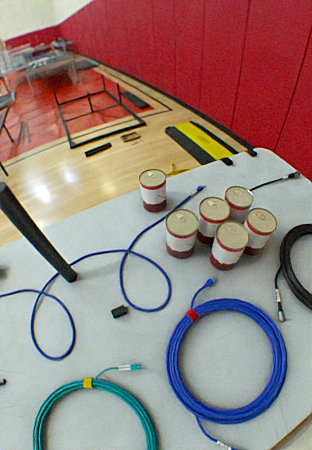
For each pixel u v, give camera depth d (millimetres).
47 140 2487
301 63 1082
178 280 491
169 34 2179
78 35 6608
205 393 337
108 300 468
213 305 427
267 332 389
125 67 3934
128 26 2960
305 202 620
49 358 380
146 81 3385
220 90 1960
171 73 2597
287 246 495
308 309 415
